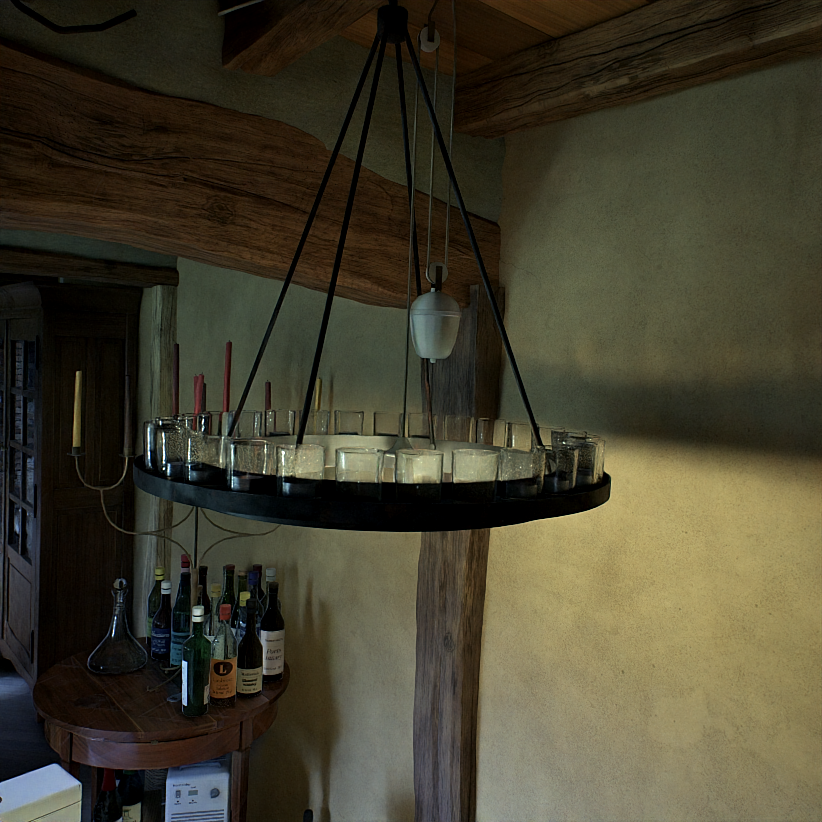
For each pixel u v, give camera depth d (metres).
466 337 2.020
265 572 3.049
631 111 1.726
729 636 1.557
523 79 1.760
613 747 1.776
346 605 2.611
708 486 1.588
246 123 1.683
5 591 4.462
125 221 1.570
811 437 1.431
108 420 4.044
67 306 3.872
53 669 2.731
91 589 4.059
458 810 2.106
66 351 3.901
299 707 2.852
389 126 1.856
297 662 2.862
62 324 3.877
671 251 1.650
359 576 2.551
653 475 1.687
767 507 1.494
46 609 3.931
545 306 1.921
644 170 1.700
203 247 1.673
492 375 2.033
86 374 3.965
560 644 1.892
